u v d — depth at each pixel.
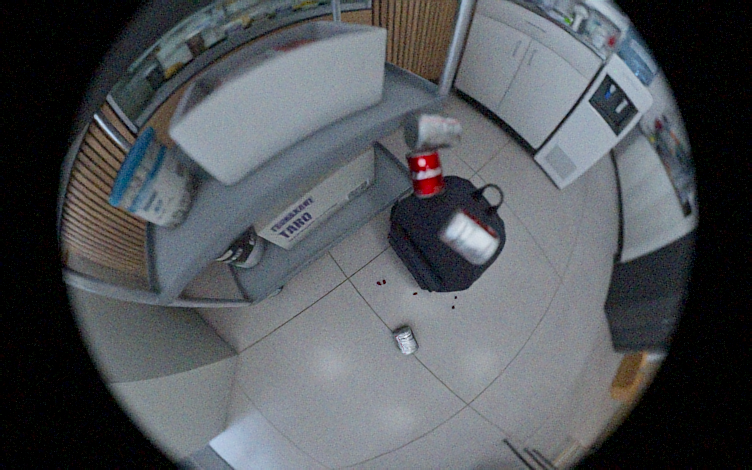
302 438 0.358
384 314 0.626
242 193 0.245
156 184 0.145
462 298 0.644
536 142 0.809
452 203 0.356
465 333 0.588
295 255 0.556
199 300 0.265
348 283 0.669
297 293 0.647
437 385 0.504
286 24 0.326
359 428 0.415
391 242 0.656
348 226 0.595
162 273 0.182
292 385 0.490
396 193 0.641
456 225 0.269
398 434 0.399
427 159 0.318
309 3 0.341
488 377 0.496
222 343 0.505
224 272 0.657
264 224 0.394
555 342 0.510
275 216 0.402
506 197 0.818
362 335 0.594
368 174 0.574
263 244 0.555
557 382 0.393
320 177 0.442
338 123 0.298
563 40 0.249
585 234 0.735
